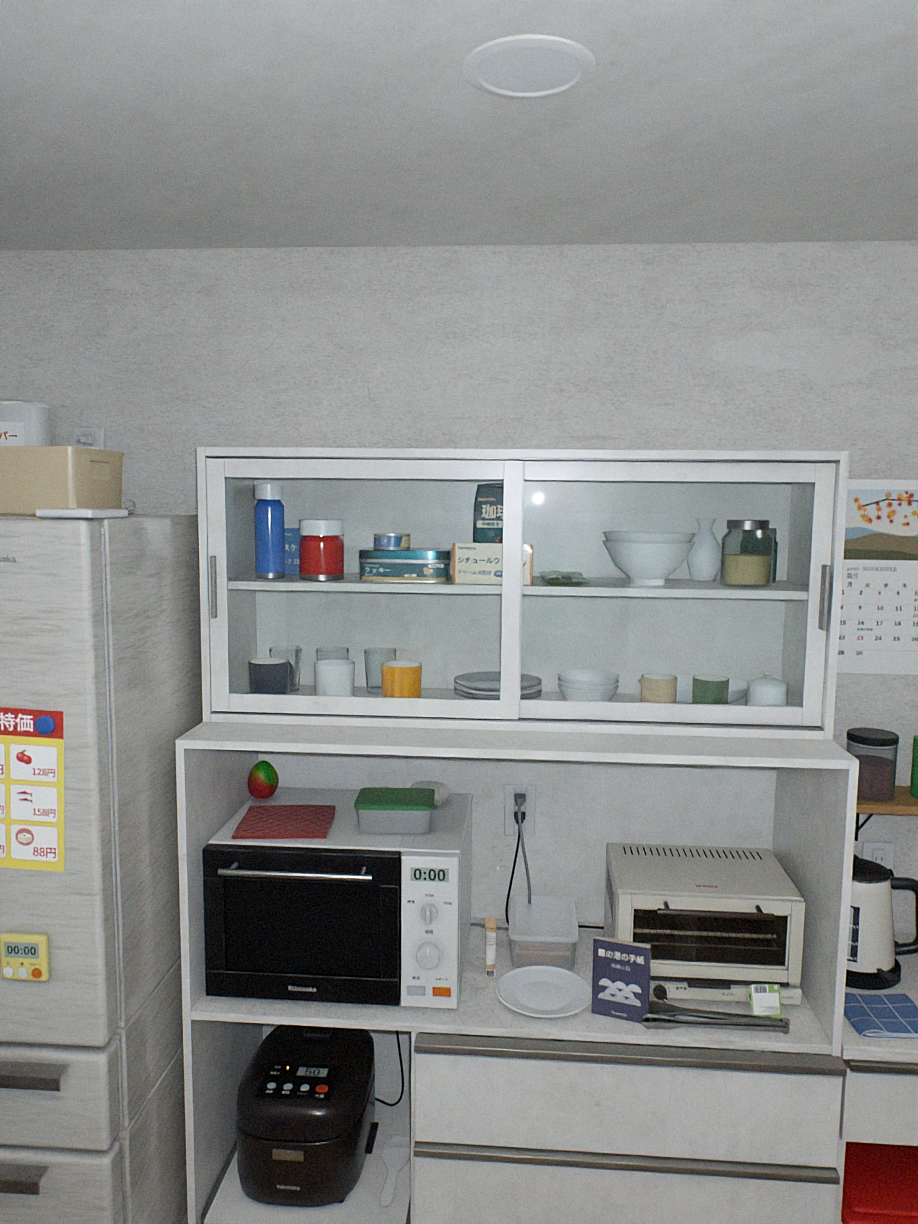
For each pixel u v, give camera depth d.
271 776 1.959
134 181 1.601
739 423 1.972
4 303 2.065
